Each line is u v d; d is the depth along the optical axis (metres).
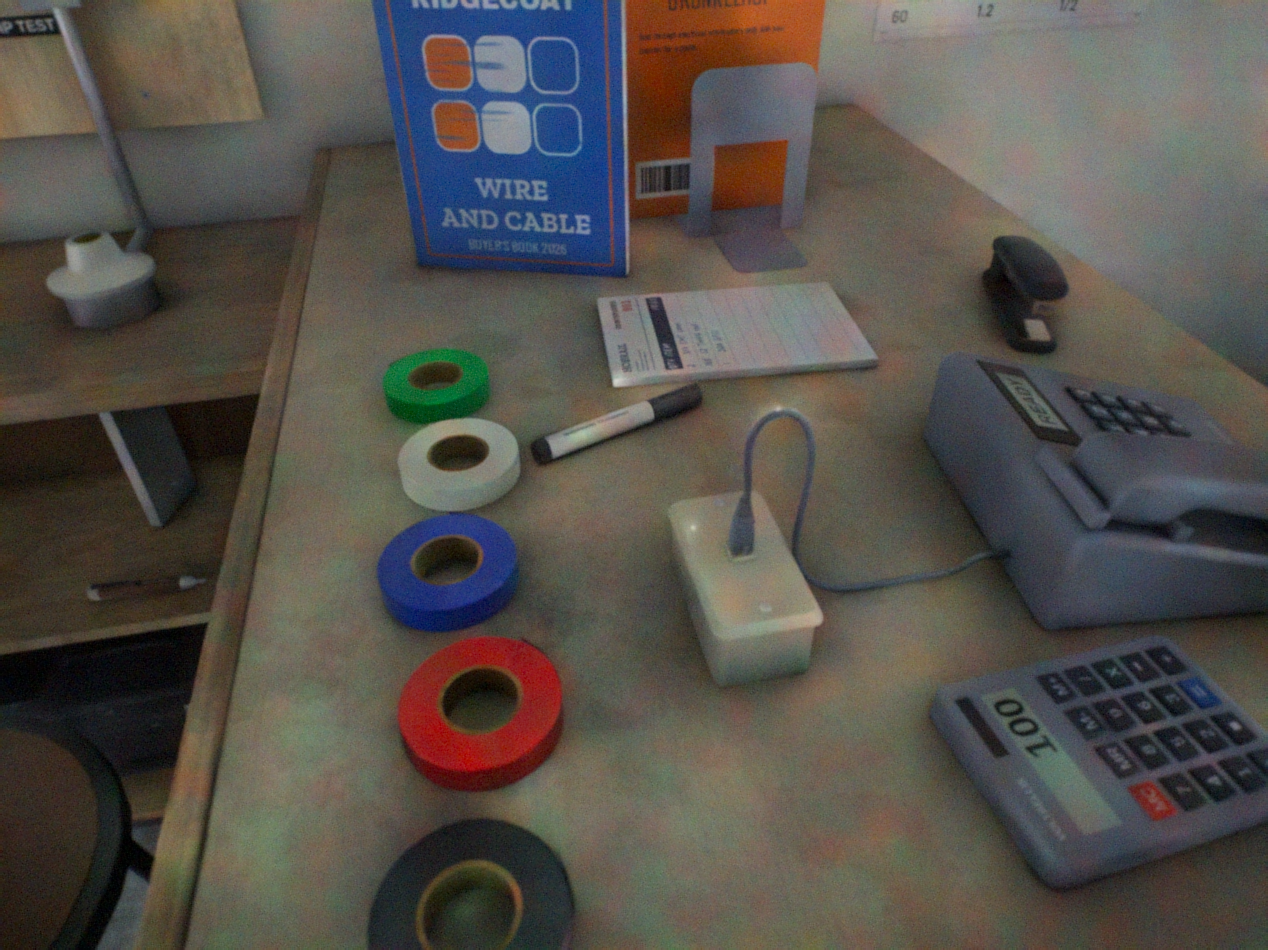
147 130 1.129
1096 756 0.407
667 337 0.740
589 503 0.584
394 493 0.596
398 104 0.783
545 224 0.828
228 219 1.216
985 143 1.373
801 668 0.467
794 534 0.475
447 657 0.459
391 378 0.677
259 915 0.374
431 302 0.816
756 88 0.837
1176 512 0.450
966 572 0.526
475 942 0.364
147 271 0.983
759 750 0.433
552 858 0.372
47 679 1.312
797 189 0.908
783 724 0.444
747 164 0.942
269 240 1.160
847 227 0.932
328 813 0.411
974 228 0.923
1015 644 0.482
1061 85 1.339
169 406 1.354
